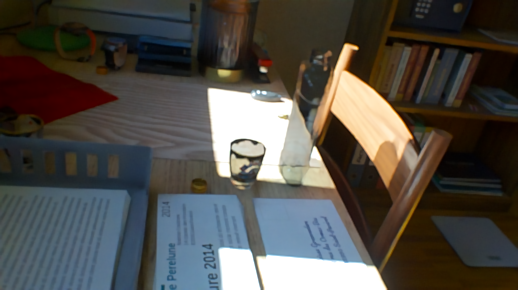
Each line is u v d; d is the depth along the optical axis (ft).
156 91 2.702
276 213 1.817
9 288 1.270
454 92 5.883
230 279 1.440
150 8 3.585
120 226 1.569
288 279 1.505
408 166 1.898
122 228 1.575
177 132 2.291
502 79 6.948
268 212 1.814
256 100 2.828
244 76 3.196
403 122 2.086
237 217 1.726
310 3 5.998
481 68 6.791
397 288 5.048
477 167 7.018
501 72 6.879
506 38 5.785
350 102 2.607
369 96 2.409
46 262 1.374
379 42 5.164
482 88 6.583
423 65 5.761
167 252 1.501
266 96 2.810
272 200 1.893
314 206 1.903
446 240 5.961
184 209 1.718
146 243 1.559
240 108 2.680
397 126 2.083
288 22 6.089
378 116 2.296
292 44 6.260
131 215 1.657
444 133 1.721
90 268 1.381
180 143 2.197
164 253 1.495
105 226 1.557
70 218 1.564
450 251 5.799
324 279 1.532
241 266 1.499
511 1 6.296
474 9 6.278
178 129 2.321
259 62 3.050
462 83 5.823
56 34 2.852
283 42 6.226
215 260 1.504
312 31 6.204
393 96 5.766
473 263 5.535
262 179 2.040
